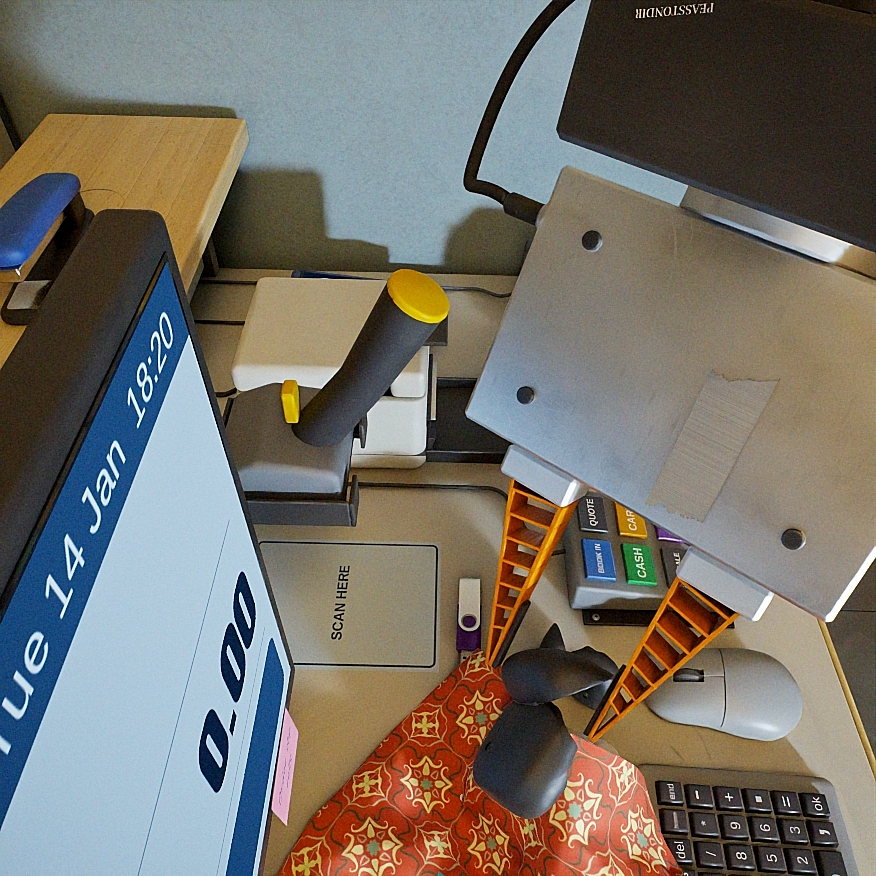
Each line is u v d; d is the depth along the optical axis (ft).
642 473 0.757
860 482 0.656
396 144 2.626
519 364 0.812
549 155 2.649
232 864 0.979
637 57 0.439
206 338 2.647
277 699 1.239
